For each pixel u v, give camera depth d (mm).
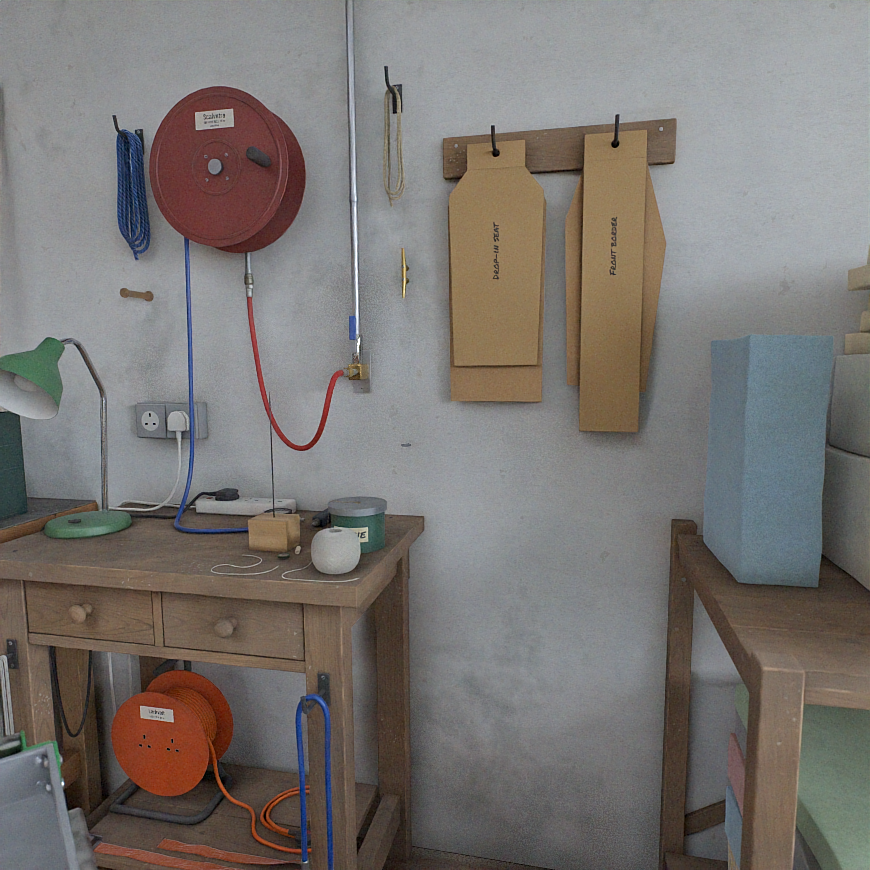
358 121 1411
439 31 1351
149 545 1258
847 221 1226
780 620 878
